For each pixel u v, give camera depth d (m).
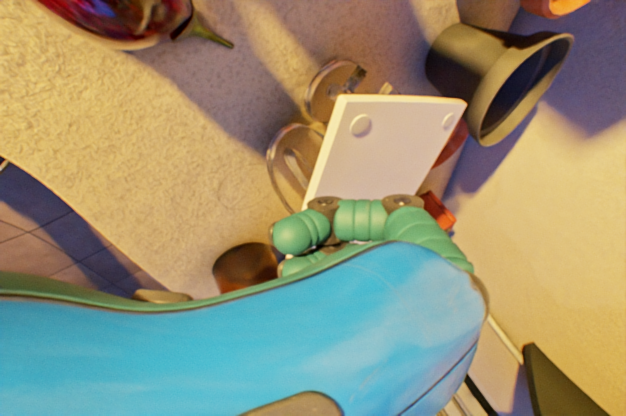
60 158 0.185
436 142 0.201
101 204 0.235
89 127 0.183
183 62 0.188
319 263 0.055
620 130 0.281
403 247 0.053
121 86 0.176
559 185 0.357
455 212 0.627
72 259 1.315
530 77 0.271
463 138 0.435
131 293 1.785
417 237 0.082
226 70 0.210
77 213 1.150
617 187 0.302
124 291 1.732
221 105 0.231
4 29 0.132
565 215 0.365
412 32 0.259
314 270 0.052
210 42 0.187
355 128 0.148
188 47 0.182
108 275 1.547
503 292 0.557
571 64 0.290
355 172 0.179
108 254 1.432
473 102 0.243
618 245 0.326
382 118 0.154
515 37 0.223
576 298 0.399
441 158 0.454
